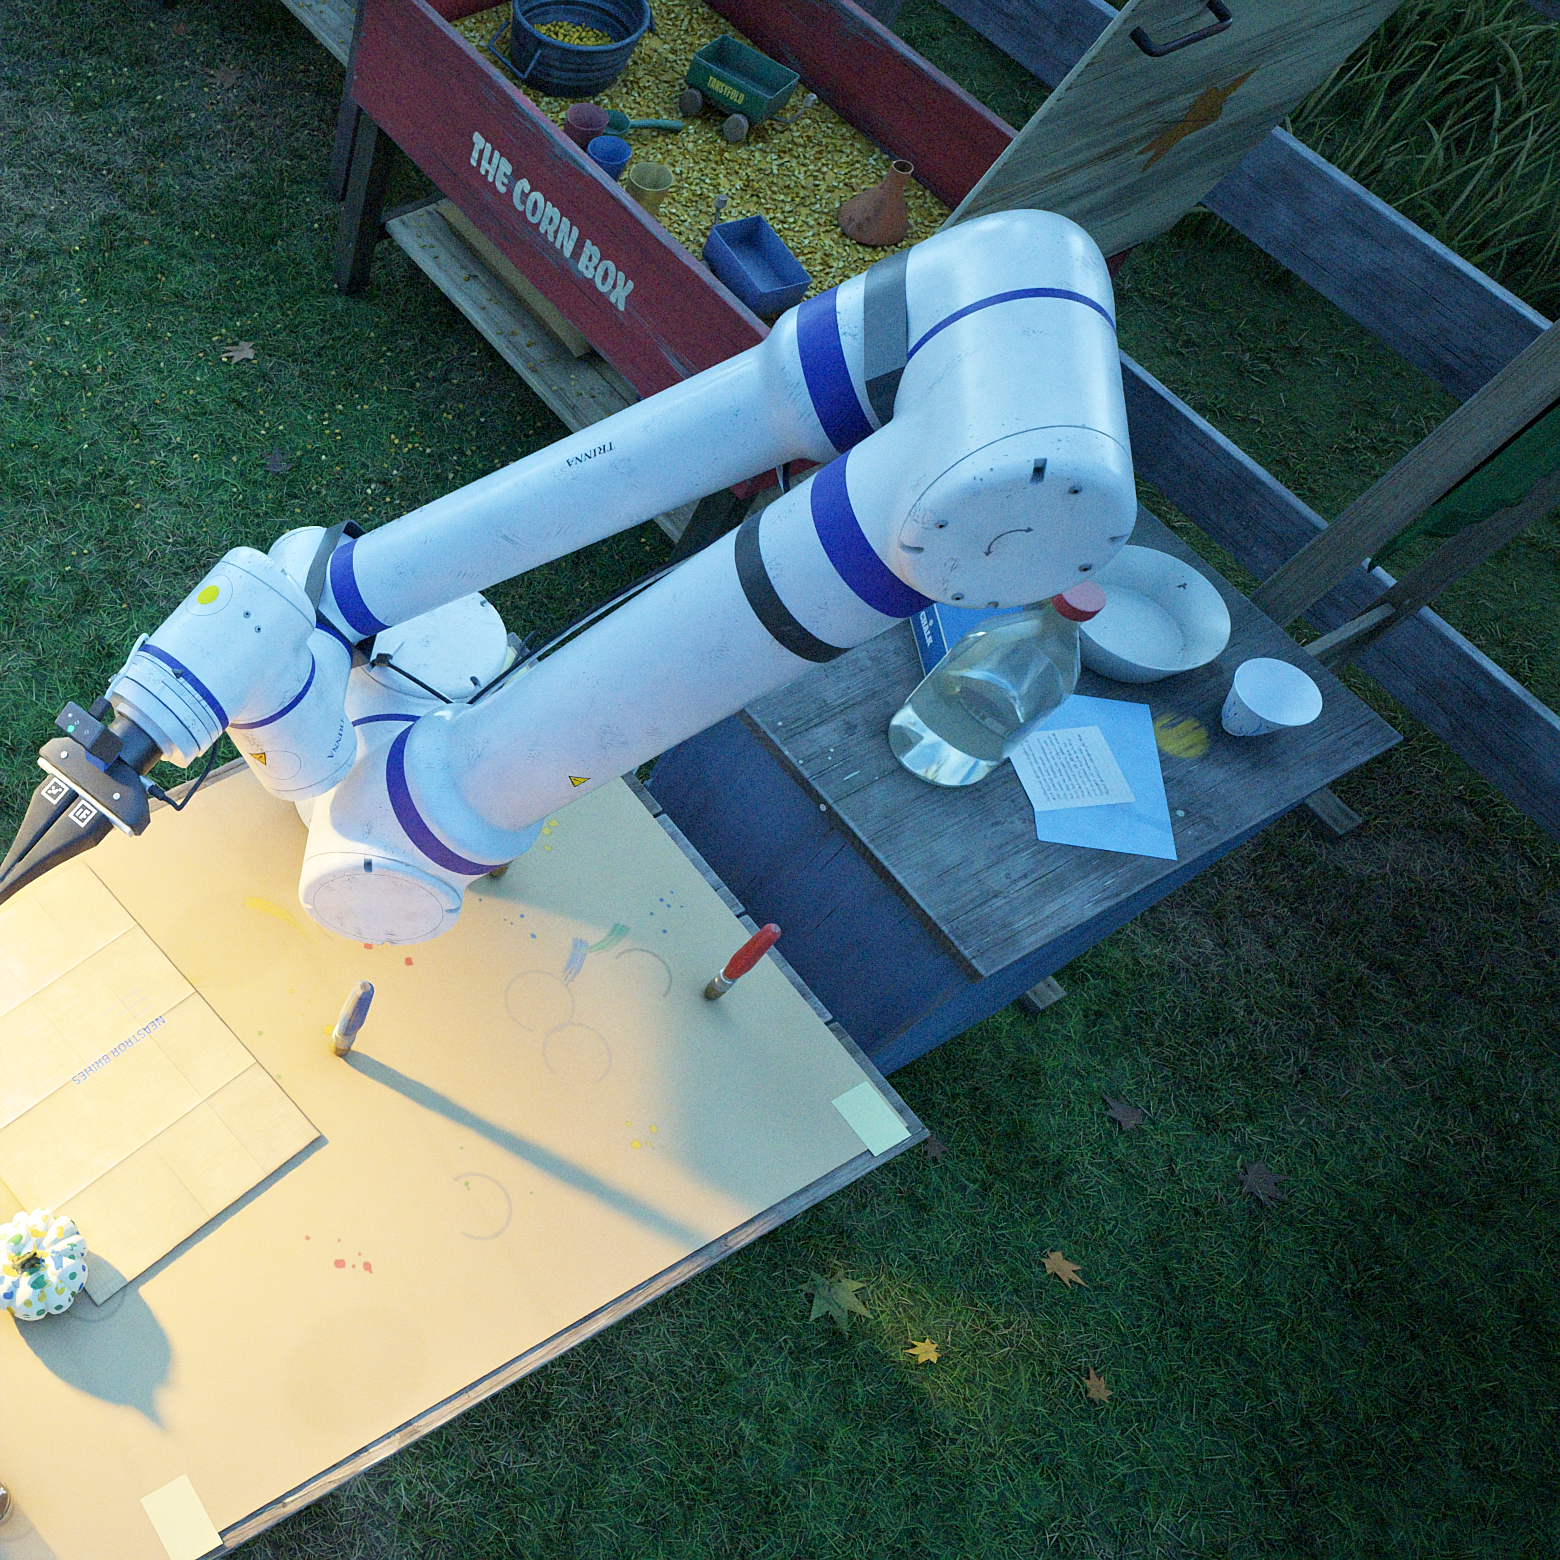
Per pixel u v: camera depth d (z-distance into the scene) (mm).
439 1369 1351
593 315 2390
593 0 2592
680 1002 1518
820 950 1666
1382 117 3277
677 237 2401
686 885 1580
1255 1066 2284
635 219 2219
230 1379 1346
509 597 2691
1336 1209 2173
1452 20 3384
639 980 1529
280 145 3271
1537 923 2385
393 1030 1503
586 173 2268
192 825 1613
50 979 1523
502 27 2523
